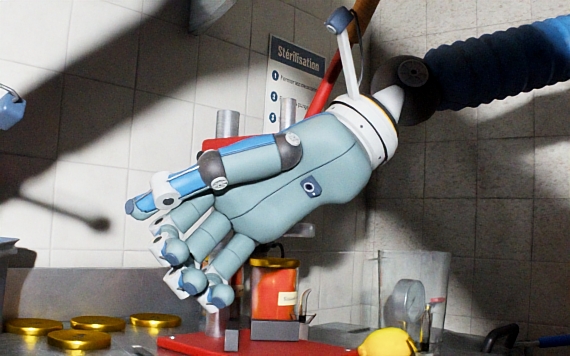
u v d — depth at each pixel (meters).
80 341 0.769
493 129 1.472
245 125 1.335
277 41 1.414
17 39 0.928
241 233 0.669
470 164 1.506
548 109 1.382
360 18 0.795
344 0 1.636
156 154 1.149
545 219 1.367
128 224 1.098
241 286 1.120
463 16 1.547
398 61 0.661
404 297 1.201
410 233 1.603
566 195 1.338
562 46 0.671
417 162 1.607
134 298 1.085
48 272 0.954
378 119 0.625
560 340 1.209
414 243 1.592
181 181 0.609
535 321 1.358
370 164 0.646
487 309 1.441
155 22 1.146
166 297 1.142
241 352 0.762
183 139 1.200
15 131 0.929
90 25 1.034
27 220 0.944
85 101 1.029
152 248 0.574
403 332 0.770
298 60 1.473
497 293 1.429
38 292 0.939
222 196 0.646
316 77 1.527
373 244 1.675
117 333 0.904
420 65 0.654
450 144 1.548
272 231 0.663
